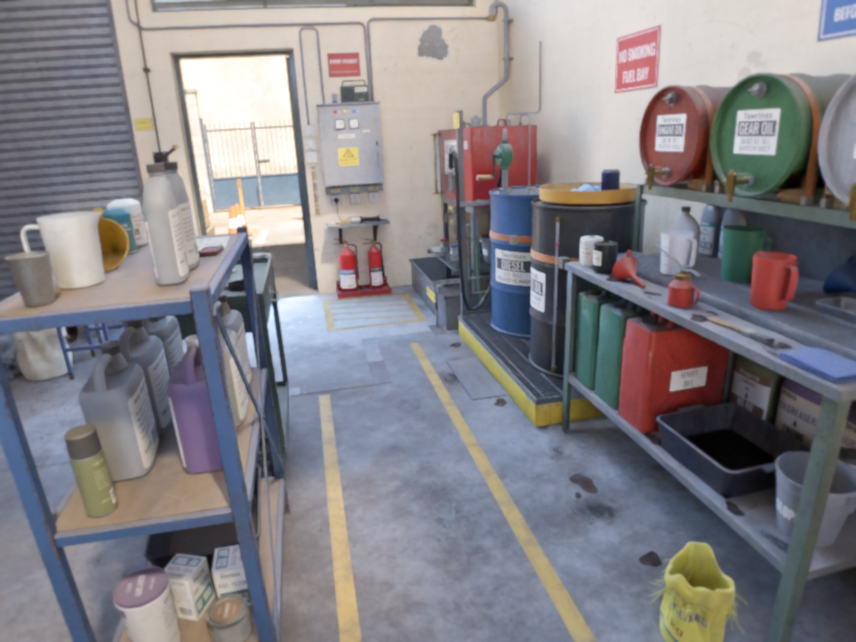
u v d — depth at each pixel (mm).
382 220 5008
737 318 1603
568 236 2583
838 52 1795
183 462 1316
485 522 2030
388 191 5058
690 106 1920
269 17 4420
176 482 1288
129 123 4530
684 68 2564
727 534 1890
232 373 1489
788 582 1339
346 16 4539
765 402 1939
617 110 3163
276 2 4492
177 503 1211
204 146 11731
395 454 2502
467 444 2552
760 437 1835
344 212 5031
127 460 1284
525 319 3366
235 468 1143
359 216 4913
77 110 4432
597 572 1765
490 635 1558
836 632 1479
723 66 2321
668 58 2666
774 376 1898
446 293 4883
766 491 1639
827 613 1542
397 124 4894
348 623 1620
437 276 5319
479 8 4738
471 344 3648
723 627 1403
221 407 1096
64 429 2853
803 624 1515
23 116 4356
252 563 1222
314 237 5042
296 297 5128
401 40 4687
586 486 2203
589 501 2113
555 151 4011
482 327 3659
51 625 1634
